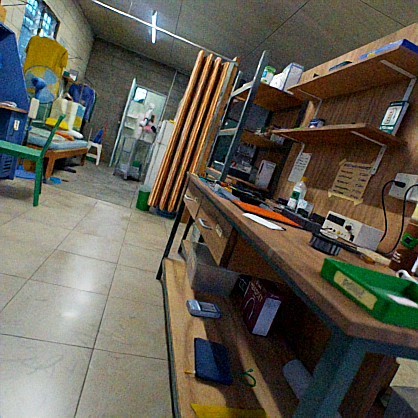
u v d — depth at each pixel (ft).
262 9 10.361
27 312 3.852
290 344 4.348
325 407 1.119
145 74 21.317
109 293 4.969
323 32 10.491
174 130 10.462
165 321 4.729
